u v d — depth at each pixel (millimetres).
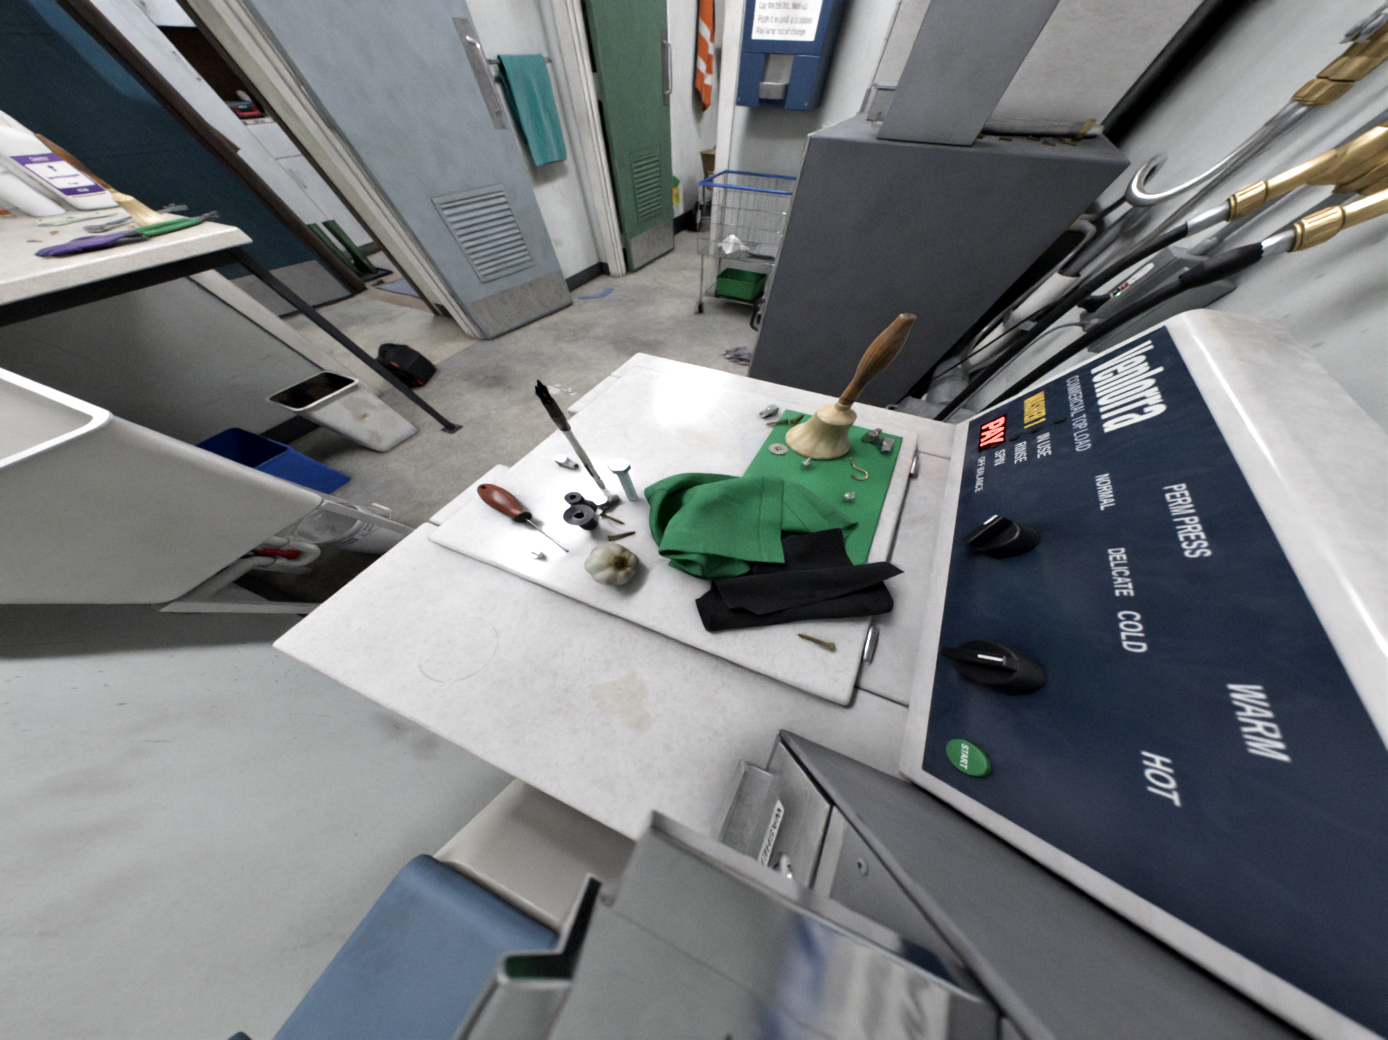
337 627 257
